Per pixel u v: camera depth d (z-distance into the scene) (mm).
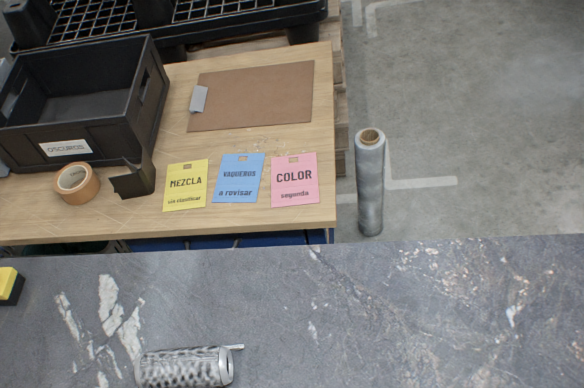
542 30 2241
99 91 1490
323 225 1087
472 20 2381
